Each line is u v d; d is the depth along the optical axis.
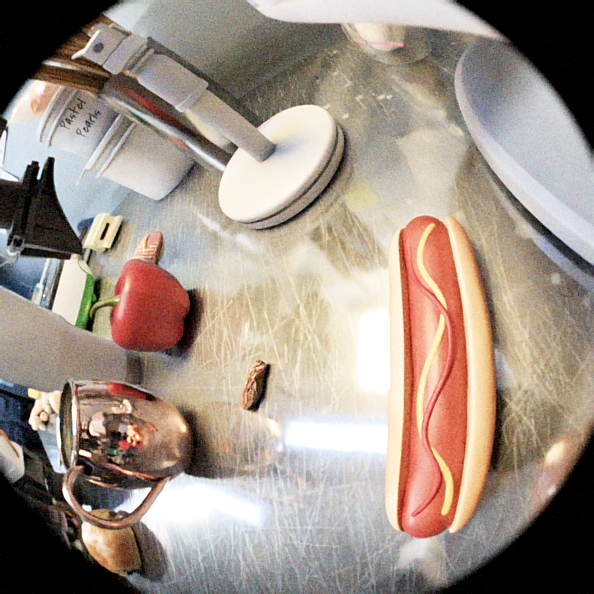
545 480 0.074
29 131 0.479
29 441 3.974
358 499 0.131
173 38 0.357
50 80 0.154
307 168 0.207
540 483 0.075
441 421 0.097
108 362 0.282
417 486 0.093
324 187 0.219
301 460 0.161
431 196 0.164
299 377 0.183
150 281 0.236
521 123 0.101
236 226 0.278
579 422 0.073
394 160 0.189
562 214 0.089
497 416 0.105
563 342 0.093
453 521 0.082
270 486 0.166
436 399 0.101
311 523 0.140
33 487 0.265
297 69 0.335
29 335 0.208
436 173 0.165
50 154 0.584
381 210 0.184
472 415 0.091
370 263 0.178
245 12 0.321
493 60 0.112
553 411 0.086
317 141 0.210
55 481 0.323
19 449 0.290
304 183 0.209
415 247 0.129
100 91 0.199
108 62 0.129
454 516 0.082
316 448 0.158
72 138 0.298
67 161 0.626
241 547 0.158
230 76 0.456
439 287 0.117
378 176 0.194
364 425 0.147
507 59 0.096
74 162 0.636
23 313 0.210
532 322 0.108
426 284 0.120
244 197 0.242
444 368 0.104
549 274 0.106
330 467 0.149
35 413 0.673
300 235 0.222
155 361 0.296
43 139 0.285
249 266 0.246
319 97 0.274
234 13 0.321
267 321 0.214
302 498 0.150
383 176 0.191
